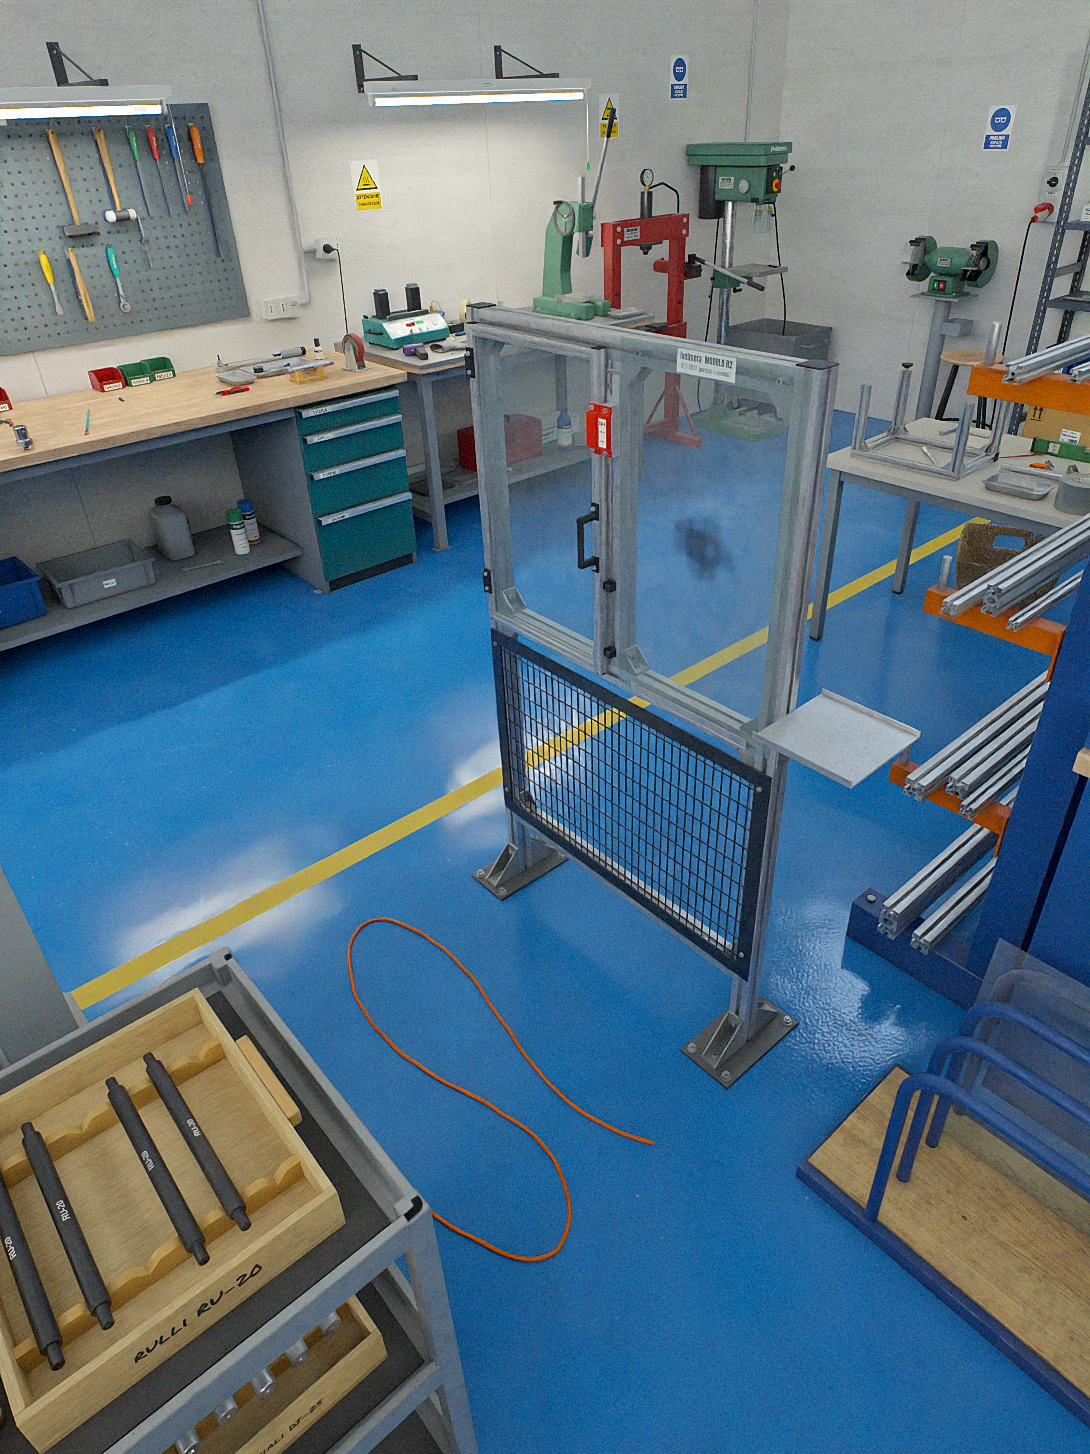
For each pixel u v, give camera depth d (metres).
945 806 2.042
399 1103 2.048
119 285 3.858
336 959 2.406
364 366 4.083
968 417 2.975
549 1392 1.576
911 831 2.745
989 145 5.144
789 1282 1.709
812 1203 1.830
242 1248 0.973
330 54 4.074
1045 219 5.028
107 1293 0.907
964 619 1.834
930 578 4.177
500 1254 1.767
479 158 4.728
